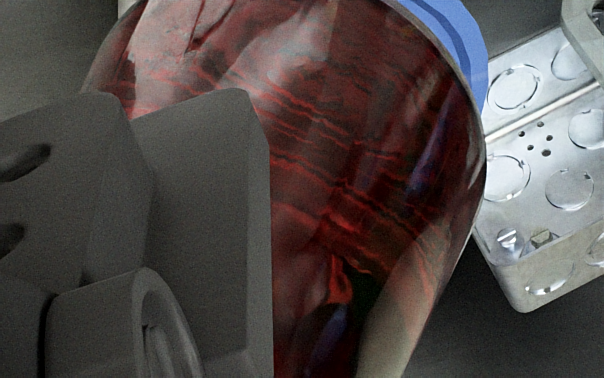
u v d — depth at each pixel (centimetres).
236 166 9.4
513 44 53.7
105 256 7.9
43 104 48.2
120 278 6.5
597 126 55.1
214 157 9.7
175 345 7.1
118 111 9.3
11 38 45.6
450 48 41.2
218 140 9.9
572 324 55.9
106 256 7.9
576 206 53.1
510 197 54.7
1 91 47.1
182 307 7.9
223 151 9.7
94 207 8.0
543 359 54.6
